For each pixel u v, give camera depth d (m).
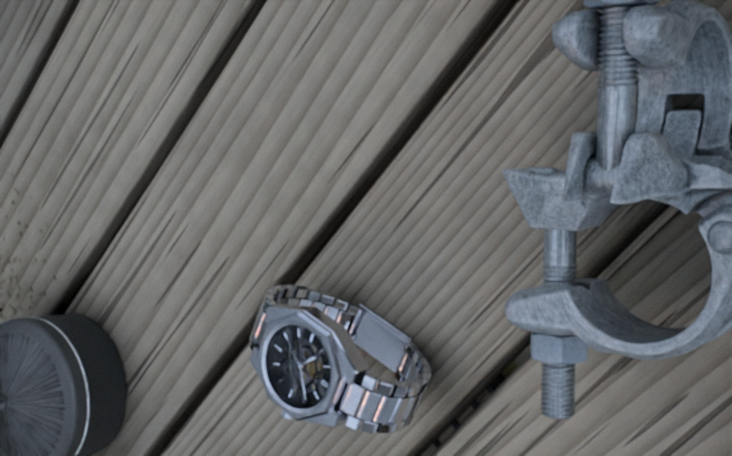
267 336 0.419
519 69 0.409
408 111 0.444
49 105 0.587
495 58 0.415
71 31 0.570
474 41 0.429
